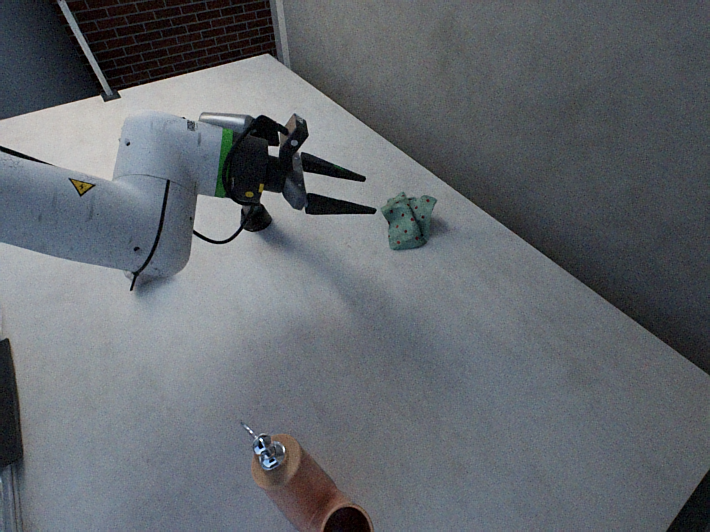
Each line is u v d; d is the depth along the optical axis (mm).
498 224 911
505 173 974
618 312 747
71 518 521
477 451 579
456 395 636
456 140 1068
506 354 686
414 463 568
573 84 736
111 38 2592
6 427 574
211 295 769
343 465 566
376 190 994
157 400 628
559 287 787
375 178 1028
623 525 518
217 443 585
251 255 842
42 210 356
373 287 785
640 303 821
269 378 654
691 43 567
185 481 551
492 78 881
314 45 1487
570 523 520
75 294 770
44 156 1090
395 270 815
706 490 644
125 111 1263
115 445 583
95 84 2713
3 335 705
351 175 653
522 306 755
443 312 745
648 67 624
